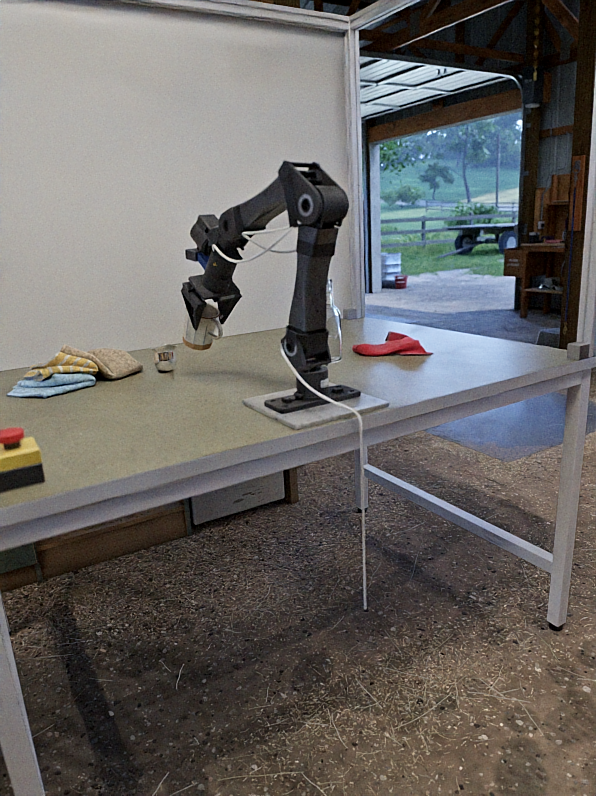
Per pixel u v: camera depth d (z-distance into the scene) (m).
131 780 1.293
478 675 1.546
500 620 1.756
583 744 1.317
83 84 1.608
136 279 1.807
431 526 2.326
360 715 1.441
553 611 1.682
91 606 1.931
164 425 1.106
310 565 2.104
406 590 1.929
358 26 1.926
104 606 1.928
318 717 1.442
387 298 9.390
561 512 1.594
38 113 1.567
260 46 1.846
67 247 1.682
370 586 1.961
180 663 1.653
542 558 1.681
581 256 4.182
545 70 6.795
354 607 1.857
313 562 2.122
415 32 5.431
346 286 2.224
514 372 1.345
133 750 1.372
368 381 1.335
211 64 1.779
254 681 1.572
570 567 1.640
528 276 6.835
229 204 1.910
